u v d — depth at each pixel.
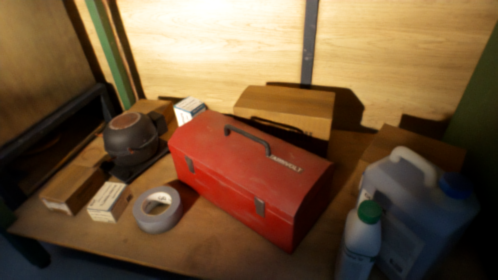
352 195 0.830
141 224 0.732
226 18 1.005
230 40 1.051
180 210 0.774
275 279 0.648
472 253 0.684
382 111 1.081
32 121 0.987
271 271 0.663
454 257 0.678
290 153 0.712
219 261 0.685
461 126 0.840
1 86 0.879
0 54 0.865
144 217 0.733
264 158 0.700
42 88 1.007
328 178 0.711
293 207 0.604
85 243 0.733
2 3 0.854
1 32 0.861
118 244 0.728
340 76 1.036
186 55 1.132
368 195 0.605
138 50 1.170
